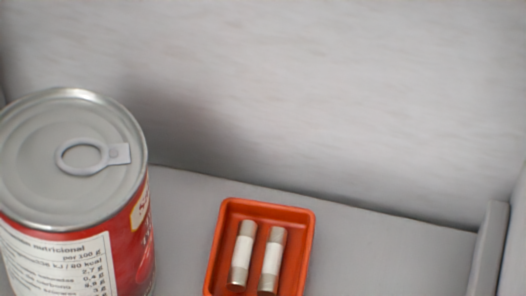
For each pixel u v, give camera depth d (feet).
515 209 2.268
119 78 2.389
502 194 2.427
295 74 2.263
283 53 2.222
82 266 2.094
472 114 2.247
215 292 2.342
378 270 2.384
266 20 2.160
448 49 2.119
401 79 2.210
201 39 2.240
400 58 2.165
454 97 2.219
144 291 2.298
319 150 2.439
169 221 2.414
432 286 2.374
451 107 2.244
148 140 2.540
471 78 2.167
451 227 2.560
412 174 2.438
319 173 2.504
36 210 2.013
